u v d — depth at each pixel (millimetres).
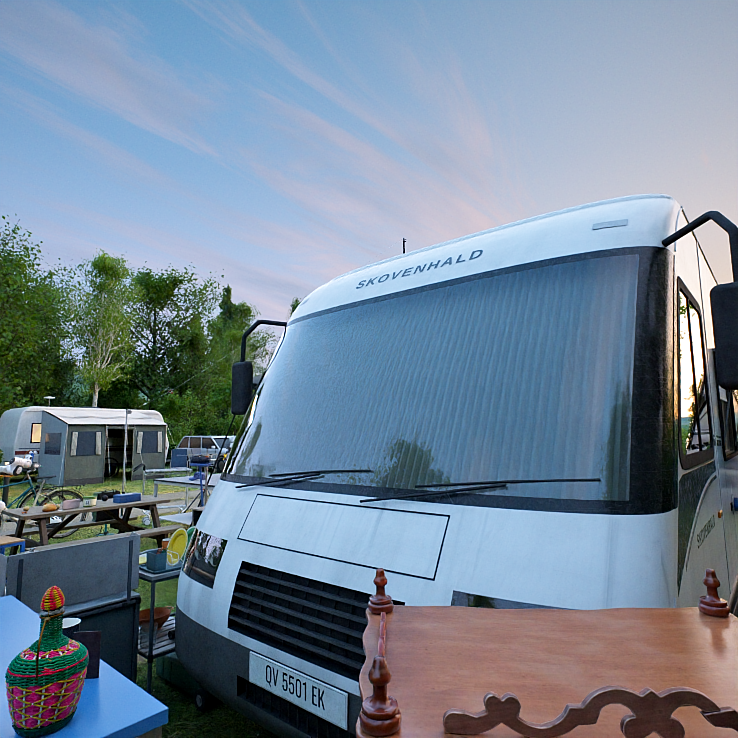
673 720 532
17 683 1062
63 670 1092
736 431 3892
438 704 600
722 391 3545
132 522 8837
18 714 1063
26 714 1059
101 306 24674
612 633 819
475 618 884
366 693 625
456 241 2816
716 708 532
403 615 893
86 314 24587
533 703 608
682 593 1569
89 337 24774
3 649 1520
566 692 635
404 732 542
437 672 683
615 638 799
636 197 2320
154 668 3287
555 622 870
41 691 1066
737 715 531
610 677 675
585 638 802
